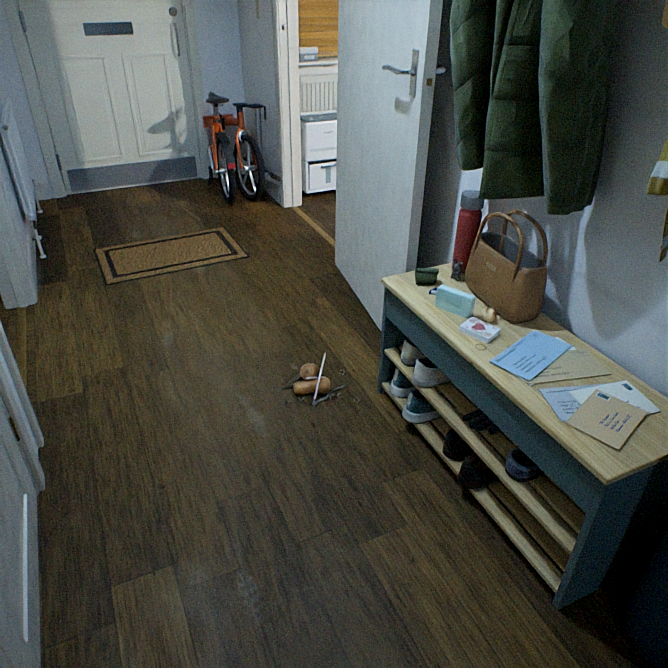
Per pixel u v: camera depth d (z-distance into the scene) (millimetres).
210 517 1554
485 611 1337
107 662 1230
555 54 1128
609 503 1152
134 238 3112
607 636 1290
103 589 1373
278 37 3017
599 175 1366
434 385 1736
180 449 1770
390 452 1769
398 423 1881
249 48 3500
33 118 3358
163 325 2371
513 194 1430
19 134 3382
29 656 1143
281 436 1823
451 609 1340
